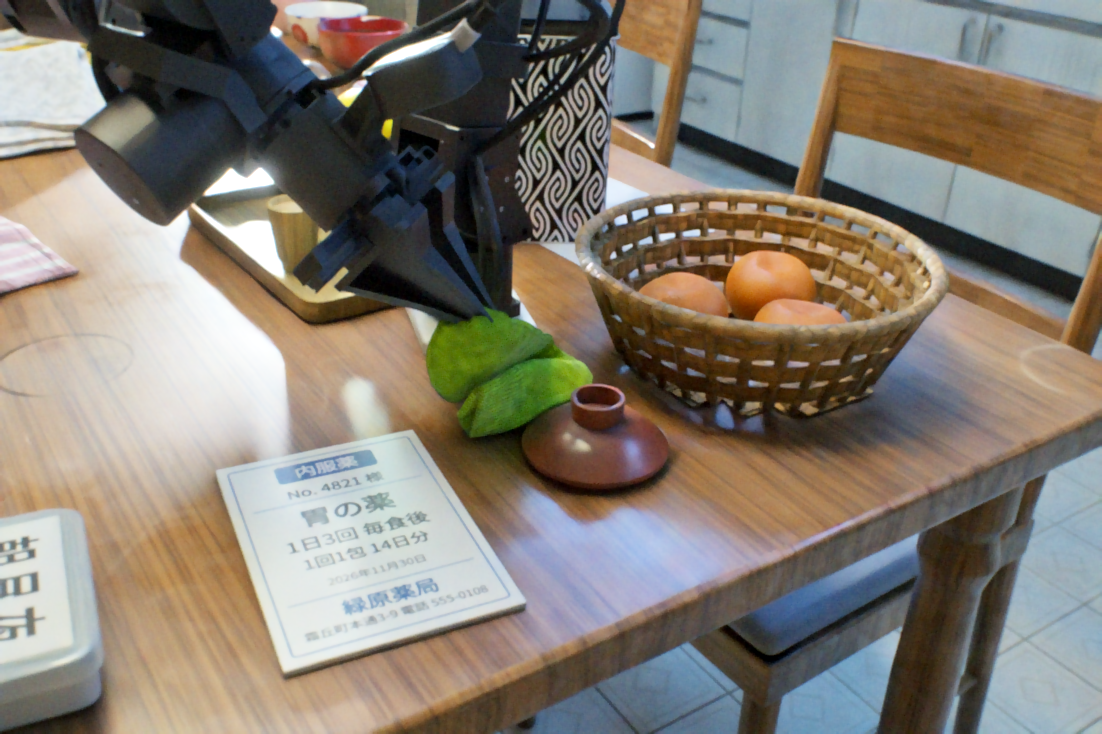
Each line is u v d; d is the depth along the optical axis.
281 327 0.760
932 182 2.870
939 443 0.654
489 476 0.605
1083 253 2.556
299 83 0.548
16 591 0.458
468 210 0.683
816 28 3.080
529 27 0.830
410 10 4.064
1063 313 2.612
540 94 0.648
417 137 0.693
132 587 0.511
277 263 0.848
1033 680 1.504
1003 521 0.775
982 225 2.771
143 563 0.527
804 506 0.590
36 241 0.873
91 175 1.033
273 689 0.457
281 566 0.522
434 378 0.610
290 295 0.775
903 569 1.002
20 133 1.071
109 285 0.812
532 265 0.876
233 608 0.501
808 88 3.159
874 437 0.657
